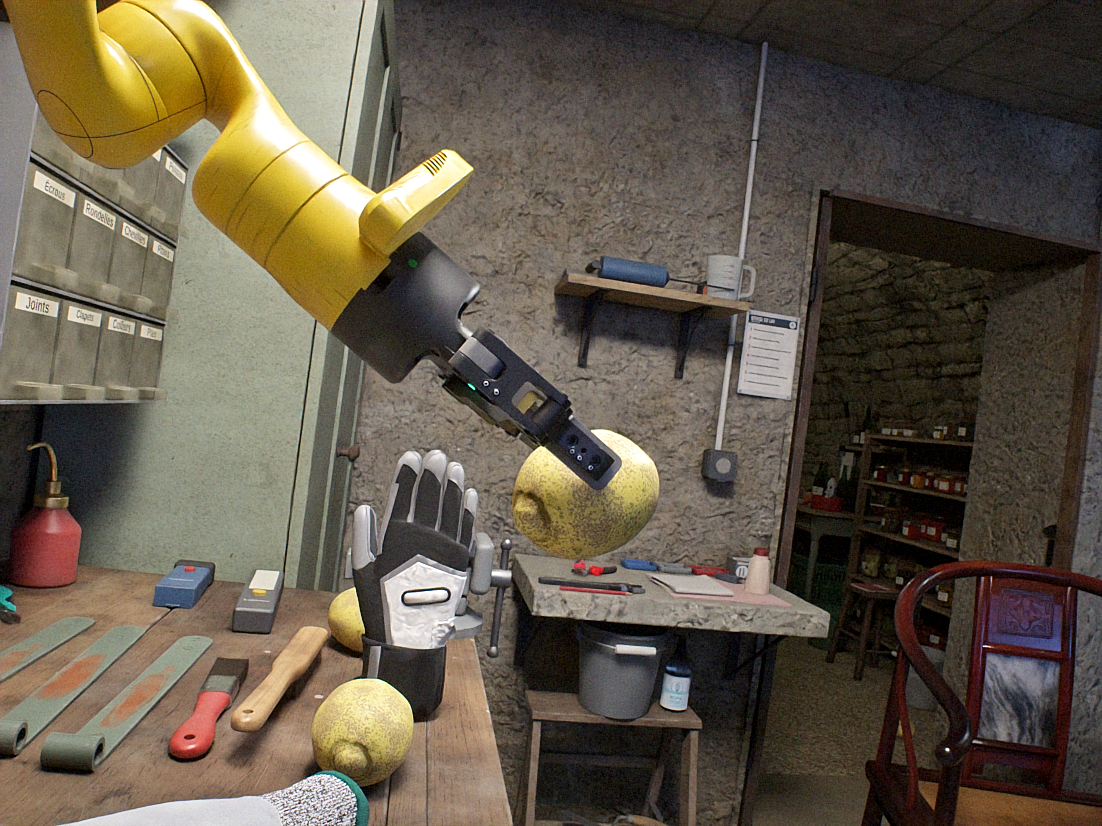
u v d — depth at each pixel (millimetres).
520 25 2072
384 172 1776
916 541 4262
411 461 719
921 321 4371
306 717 676
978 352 4125
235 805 457
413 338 402
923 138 2270
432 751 644
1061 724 1658
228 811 448
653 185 2142
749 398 2187
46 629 781
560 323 2104
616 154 2121
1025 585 1722
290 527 1153
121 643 776
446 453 2054
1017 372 2656
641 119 2132
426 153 2039
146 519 1117
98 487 1106
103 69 356
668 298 1934
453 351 404
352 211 397
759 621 1759
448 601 710
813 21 2009
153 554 1118
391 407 2028
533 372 380
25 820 460
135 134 383
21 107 643
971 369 4215
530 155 2078
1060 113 2301
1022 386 2625
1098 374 2323
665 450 2147
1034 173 2341
